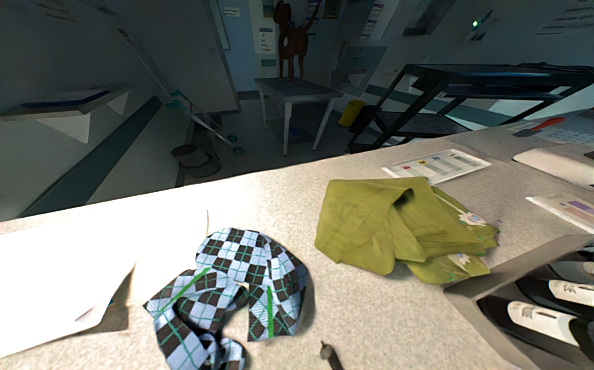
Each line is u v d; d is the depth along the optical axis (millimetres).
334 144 1901
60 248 192
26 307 149
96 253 188
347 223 196
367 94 1946
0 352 127
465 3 1004
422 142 414
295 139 1612
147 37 1577
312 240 204
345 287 164
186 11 1489
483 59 1018
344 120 2208
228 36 2363
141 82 1319
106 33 1098
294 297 138
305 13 1752
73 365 124
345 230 190
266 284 159
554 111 859
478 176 305
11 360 126
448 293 155
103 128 771
